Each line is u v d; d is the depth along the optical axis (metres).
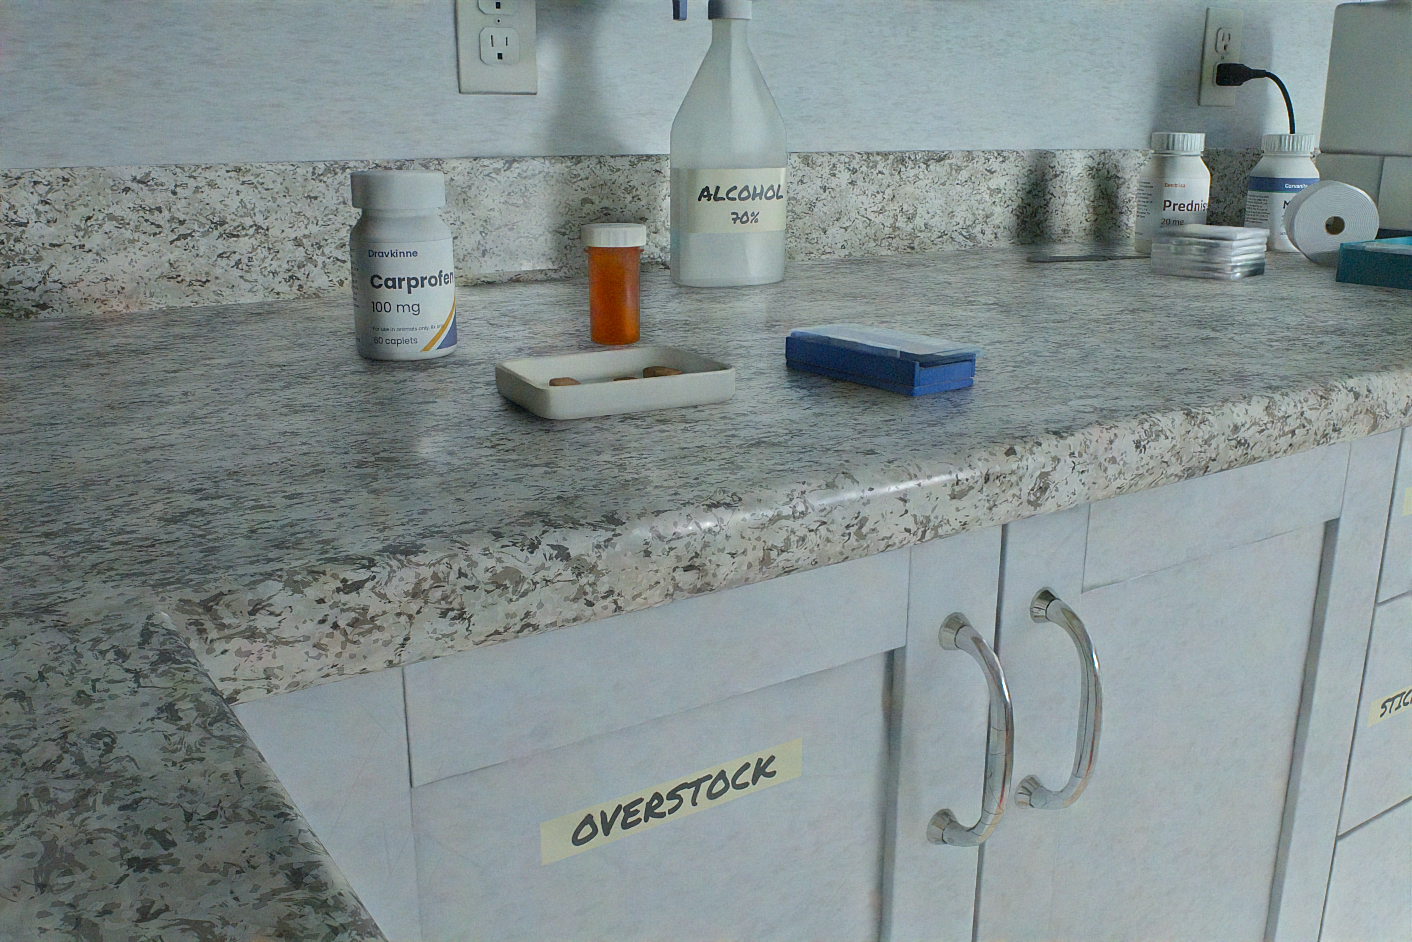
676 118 0.997
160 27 0.886
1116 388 0.641
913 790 0.598
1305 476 0.726
